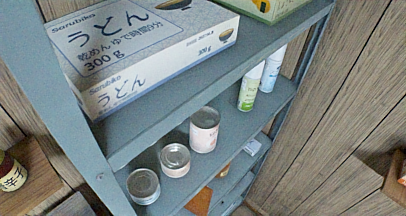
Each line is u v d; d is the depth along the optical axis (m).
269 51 0.453
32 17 0.128
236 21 0.393
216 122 0.627
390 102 0.694
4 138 0.575
